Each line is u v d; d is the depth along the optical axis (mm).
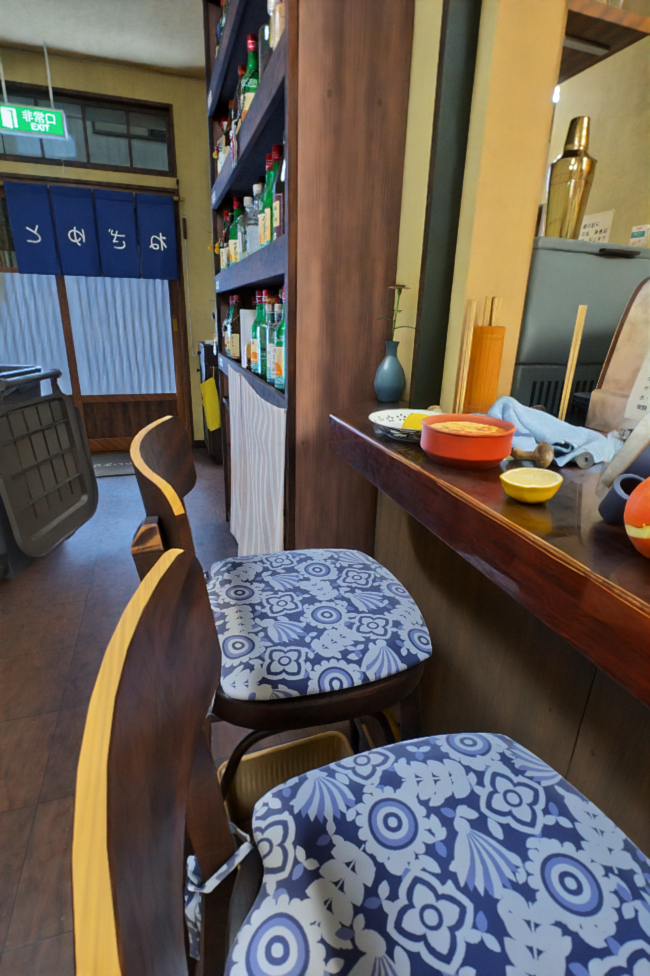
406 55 948
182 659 358
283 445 1174
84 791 184
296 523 1223
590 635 370
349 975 353
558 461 641
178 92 3271
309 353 1087
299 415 1129
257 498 1595
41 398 2082
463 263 853
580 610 377
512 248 854
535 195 835
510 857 437
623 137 2258
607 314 1019
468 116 798
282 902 398
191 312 3763
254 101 1186
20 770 1219
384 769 521
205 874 456
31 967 850
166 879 246
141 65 3117
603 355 1052
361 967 358
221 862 459
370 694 676
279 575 899
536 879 419
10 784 1182
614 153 2309
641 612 326
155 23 2649
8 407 1872
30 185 3117
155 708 292
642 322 787
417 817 469
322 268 1034
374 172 1003
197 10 2525
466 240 839
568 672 677
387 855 436
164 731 302
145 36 2780
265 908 397
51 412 2185
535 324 970
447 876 419
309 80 910
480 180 795
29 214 3177
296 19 871
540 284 943
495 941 375
